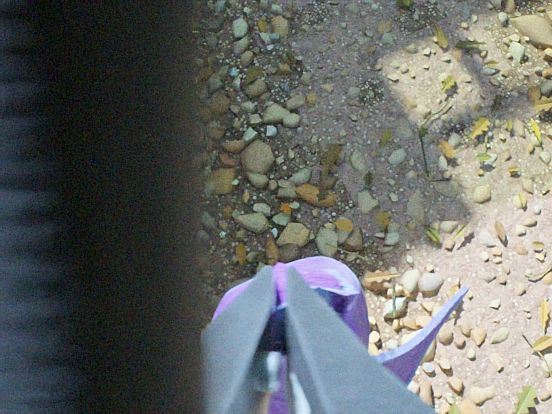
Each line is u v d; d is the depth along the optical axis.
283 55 1.251
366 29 1.271
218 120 1.203
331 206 1.176
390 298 1.134
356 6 1.284
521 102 1.226
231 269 1.152
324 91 1.233
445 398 1.077
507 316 1.104
